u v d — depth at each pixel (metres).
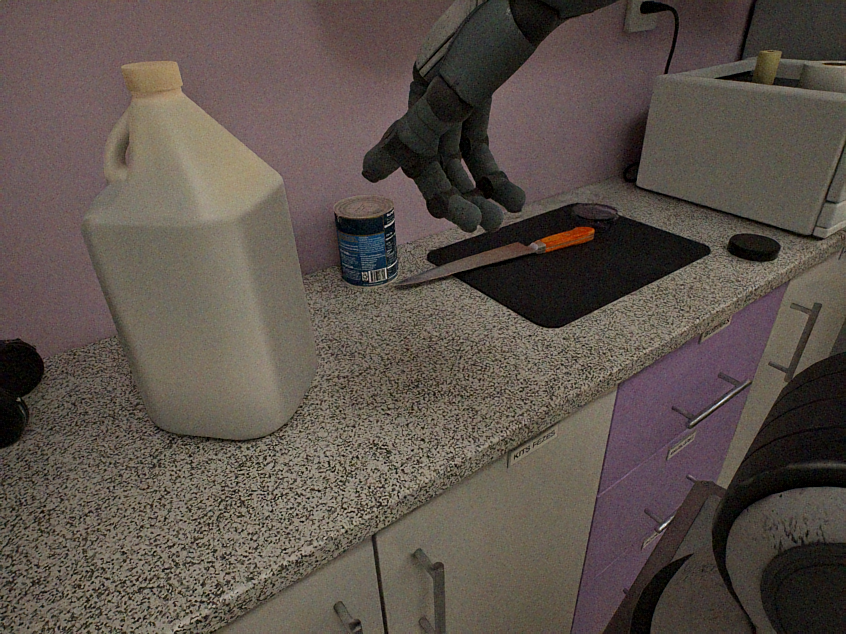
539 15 0.215
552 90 1.003
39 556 0.441
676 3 1.106
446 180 0.290
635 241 0.909
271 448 0.535
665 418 0.839
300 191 0.792
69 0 0.558
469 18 0.224
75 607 0.404
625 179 1.177
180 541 0.449
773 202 0.924
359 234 0.760
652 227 0.957
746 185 0.950
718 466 1.127
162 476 0.508
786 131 0.873
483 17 0.219
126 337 0.486
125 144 0.462
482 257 0.852
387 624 0.601
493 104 0.936
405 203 0.912
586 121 1.093
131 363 0.506
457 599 0.676
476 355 0.656
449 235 0.962
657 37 1.115
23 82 0.563
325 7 0.707
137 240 0.430
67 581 0.422
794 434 0.219
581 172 1.150
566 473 0.712
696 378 0.846
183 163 0.421
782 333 1.009
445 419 0.563
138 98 0.424
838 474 0.190
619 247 0.891
